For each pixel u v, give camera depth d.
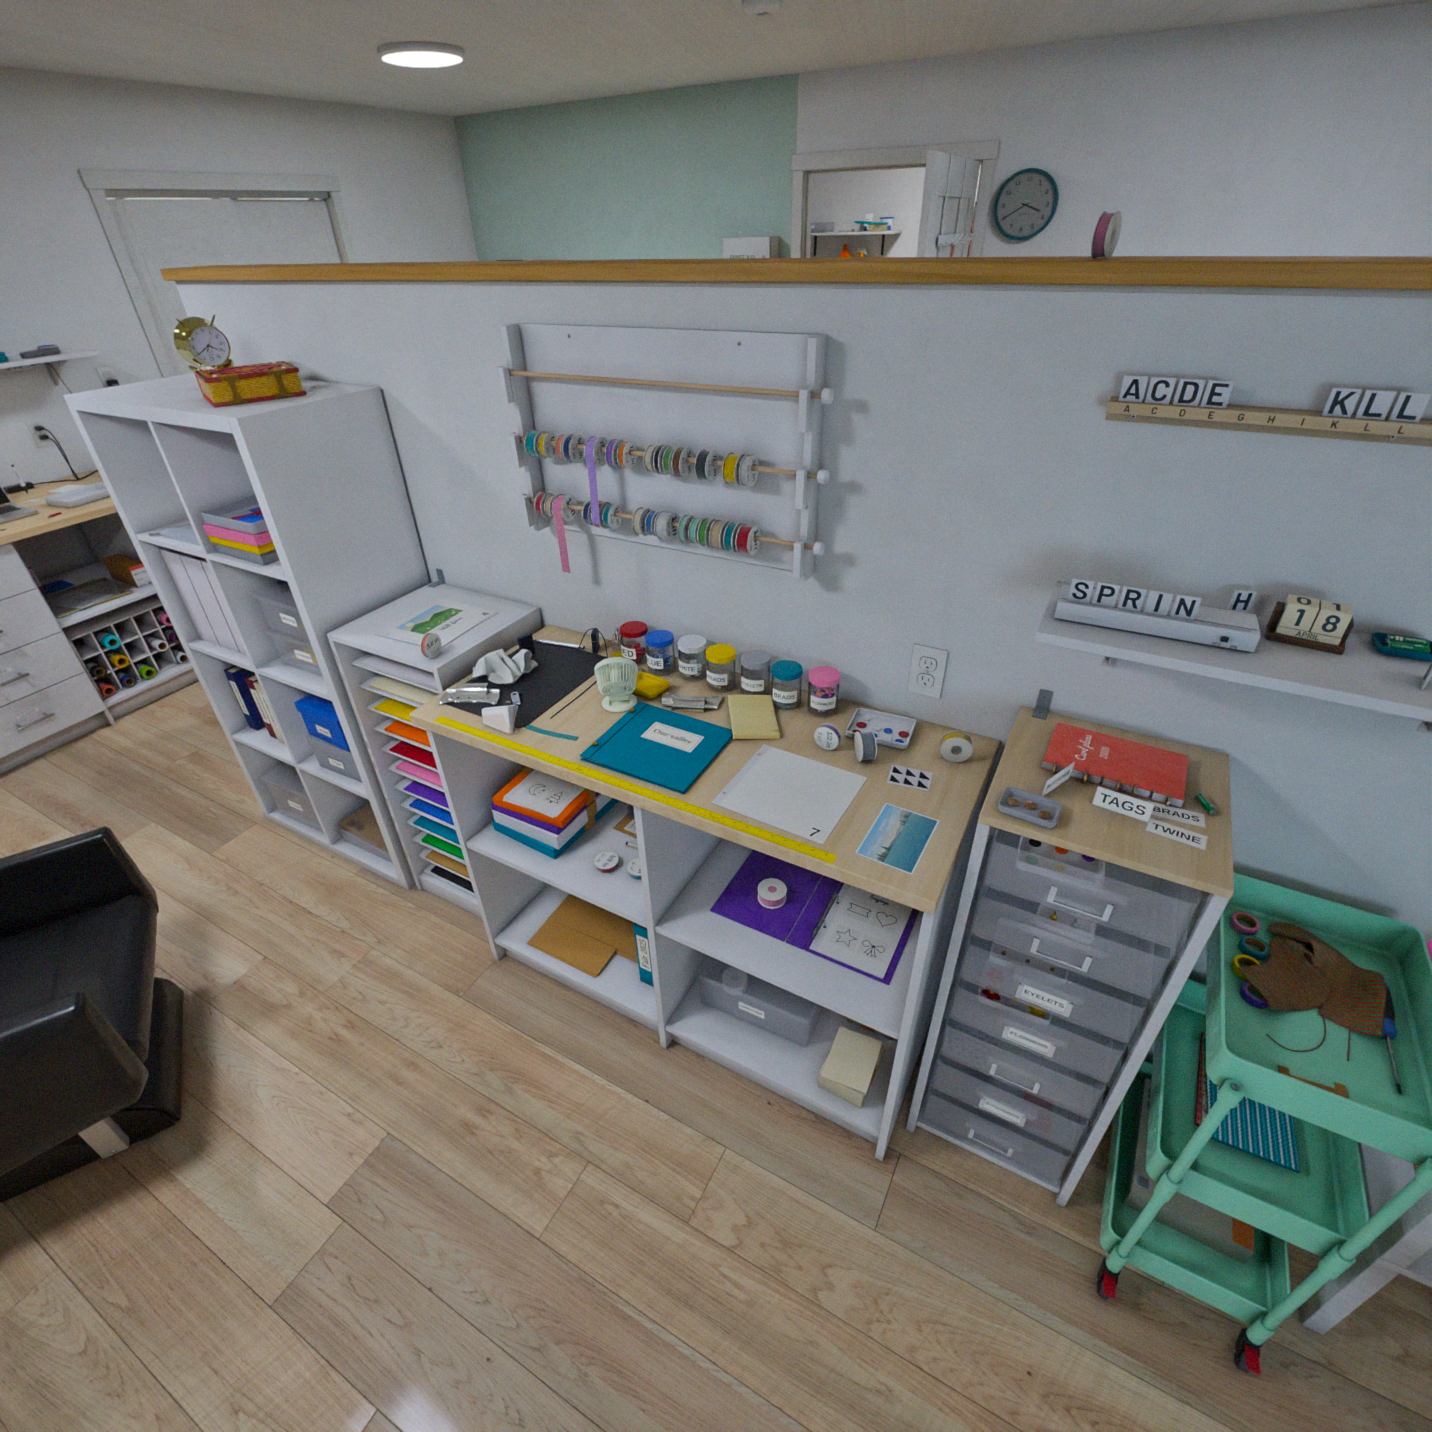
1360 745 1.204
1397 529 1.045
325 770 2.335
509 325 1.557
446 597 2.069
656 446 1.509
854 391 1.320
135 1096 1.533
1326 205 3.051
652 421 1.537
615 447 1.540
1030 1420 1.315
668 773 1.447
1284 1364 1.367
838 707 1.640
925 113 3.552
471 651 1.820
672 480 1.586
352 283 1.765
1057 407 1.177
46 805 2.843
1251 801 1.337
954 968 1.397
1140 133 3.219
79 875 1.841
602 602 1.888
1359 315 0.955
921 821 1.324
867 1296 1.477
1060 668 1.388
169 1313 1.480
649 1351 1.413
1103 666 1.347
